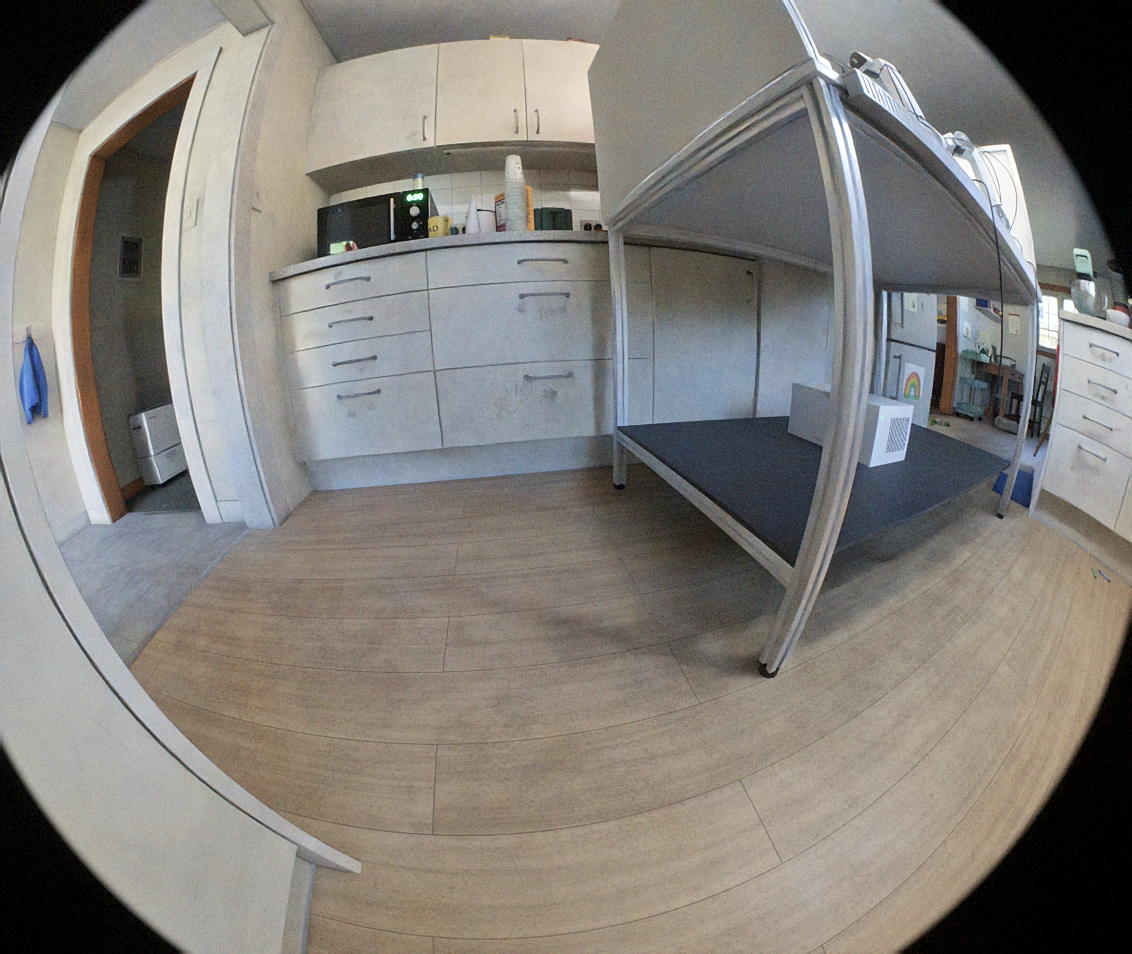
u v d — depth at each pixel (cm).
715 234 101.2
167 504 124.7
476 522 110.0
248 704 42.5
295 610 69.1
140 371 140.9
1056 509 43.2
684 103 43.5
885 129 20.6
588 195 158.4
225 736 34.6
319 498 130.6
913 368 139.0
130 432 131.0
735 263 122.1
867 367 31.1
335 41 81.8
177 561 81.1
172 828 5.9
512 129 116.8
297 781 31.8
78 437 82.2
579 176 154.2
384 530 106.3
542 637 64.9
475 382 127.1
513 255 114.0
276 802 27.3
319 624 65.8
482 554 93.3
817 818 22.5
